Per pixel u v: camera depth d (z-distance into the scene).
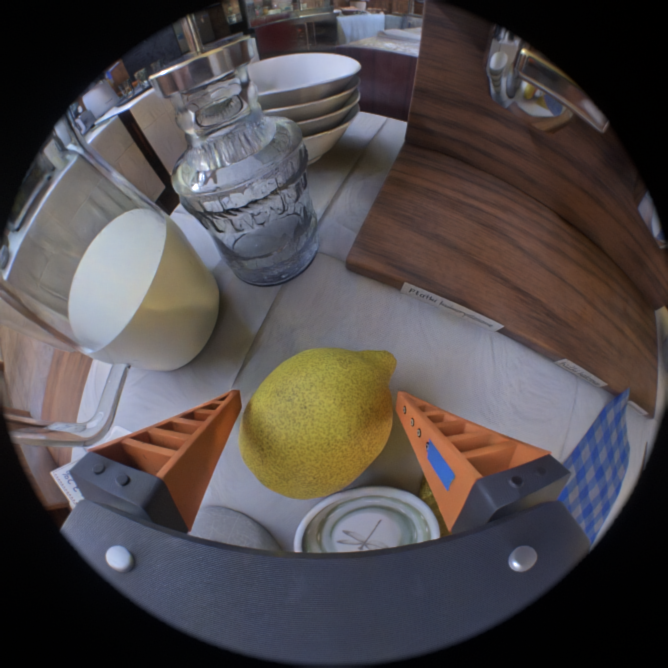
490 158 0.197
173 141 0.781
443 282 0.179
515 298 0.174
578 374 0.162
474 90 0.135
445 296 0.176
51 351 0.993
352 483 0.156
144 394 0.177
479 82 0.124
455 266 0.183
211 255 0.213
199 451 0.072
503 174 0.206
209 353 0.186
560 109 0.061
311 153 0.204
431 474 0.078
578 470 0.134
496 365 0.175
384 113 0.293
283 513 0.150
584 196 0.155
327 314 0.192
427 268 0.183
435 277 0.180
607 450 0.134
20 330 0.404
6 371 0.956
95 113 0.501
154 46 0.411
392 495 0.133
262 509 0.150
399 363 0.179
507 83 0.072
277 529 0.145
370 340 0.185
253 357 0.184
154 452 0.059
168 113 0.651
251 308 0.196
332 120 0.170
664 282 0.115
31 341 1.031
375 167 0.239
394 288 0.196
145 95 0.494
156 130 0.660
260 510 0.150
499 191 0.209
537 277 0.179
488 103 0.140
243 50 0.053
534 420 0.159
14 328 0.370
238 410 0.119
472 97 0.143
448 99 0.159
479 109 0.152
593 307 0.168
